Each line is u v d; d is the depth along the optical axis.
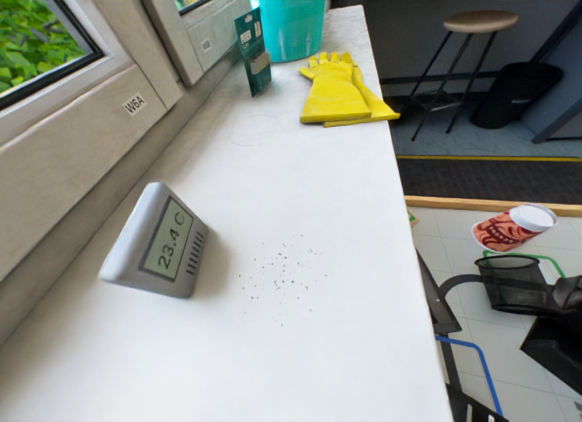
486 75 1.408
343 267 0.163
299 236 0.187
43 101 0.173
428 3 1.201
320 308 0.148
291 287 0.160
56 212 0.180
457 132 1.411
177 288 0.147
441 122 1.502
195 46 0.340
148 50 0.255
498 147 1.272
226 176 0.254
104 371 0.144
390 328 0.134
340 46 0.478
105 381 0.141
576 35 1.111
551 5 1.120
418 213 0.517
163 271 0.132
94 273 0.196
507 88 1.184
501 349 0.340
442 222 0.492
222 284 0.170
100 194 0.233
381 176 0.216
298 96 0.356
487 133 1.361
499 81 1.214
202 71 0.364
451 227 0.481
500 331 0.354
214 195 0.236
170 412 0.125
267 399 0.122
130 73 0.235
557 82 1.183
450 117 1.522
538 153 1.197
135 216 0.124
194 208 0.229
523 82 1.121
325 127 0.285
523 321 0.358
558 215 0.459
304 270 0.167
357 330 0.137
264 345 0.139
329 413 0.115
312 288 0.157
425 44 1.363
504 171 1.151
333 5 1.287
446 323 0.353
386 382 0.119
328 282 0.158
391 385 0.118
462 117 1.501
